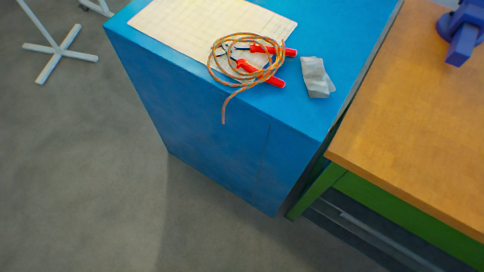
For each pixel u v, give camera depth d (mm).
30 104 1902
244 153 1021
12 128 1814
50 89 1963
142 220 1548
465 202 660
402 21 951
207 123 998
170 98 1012
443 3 2429
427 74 842
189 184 1646
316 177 1001
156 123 1381
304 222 1550
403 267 1340
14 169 1682
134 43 830
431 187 677
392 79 832
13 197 1603
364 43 832
